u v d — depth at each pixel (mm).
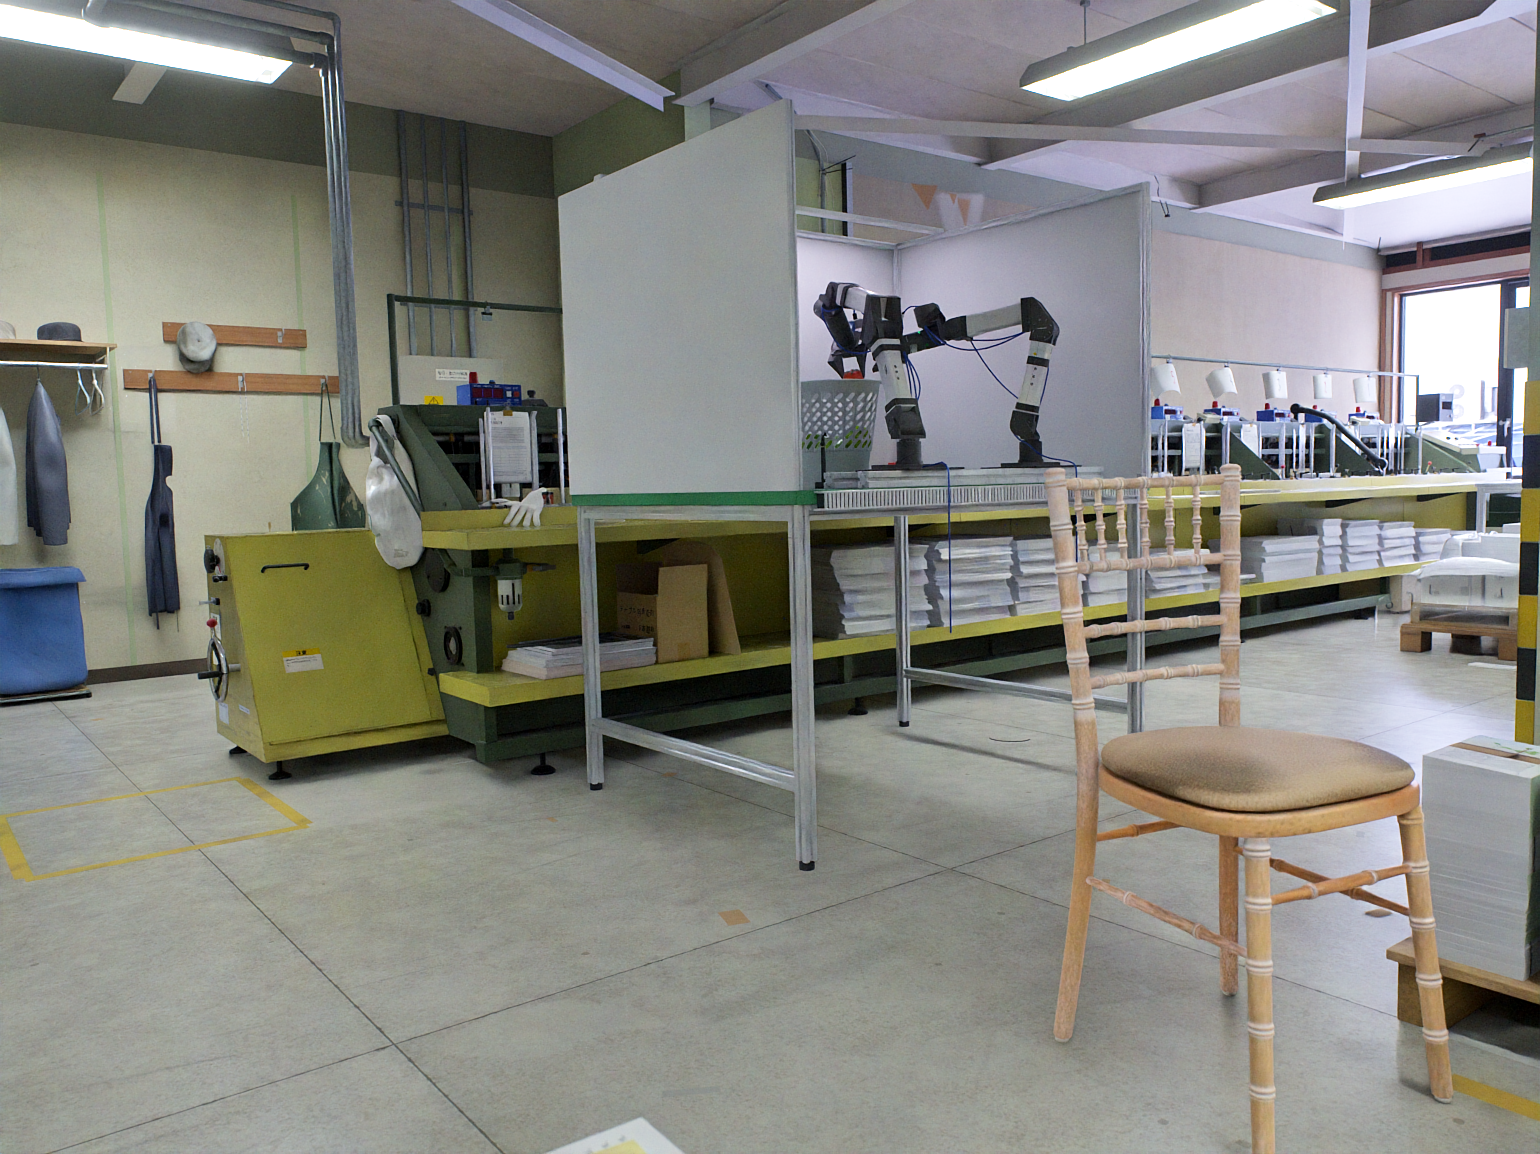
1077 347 3633
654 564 4218
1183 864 2715
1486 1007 1961
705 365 2874
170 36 3911
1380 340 10686
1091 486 1872
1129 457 3514
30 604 5250
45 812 3429
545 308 4623
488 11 4650
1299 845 2830
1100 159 7980
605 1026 1975
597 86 6266
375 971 2227
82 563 5736
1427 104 6954
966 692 4961
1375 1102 1676
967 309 3974
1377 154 7739
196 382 5986
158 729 4618
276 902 2619
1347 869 2652
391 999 2102
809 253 3972
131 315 5812
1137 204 3432
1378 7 5441
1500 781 1793
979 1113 1675
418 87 6209
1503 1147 1558
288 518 6315
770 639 4465
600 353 3264
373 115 6484
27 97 5504
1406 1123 1621
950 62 6043
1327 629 6610
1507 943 1800
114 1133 1681
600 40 5622
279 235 6215
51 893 2718
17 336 5527
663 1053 1876
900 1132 1631
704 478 2911
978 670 4943
